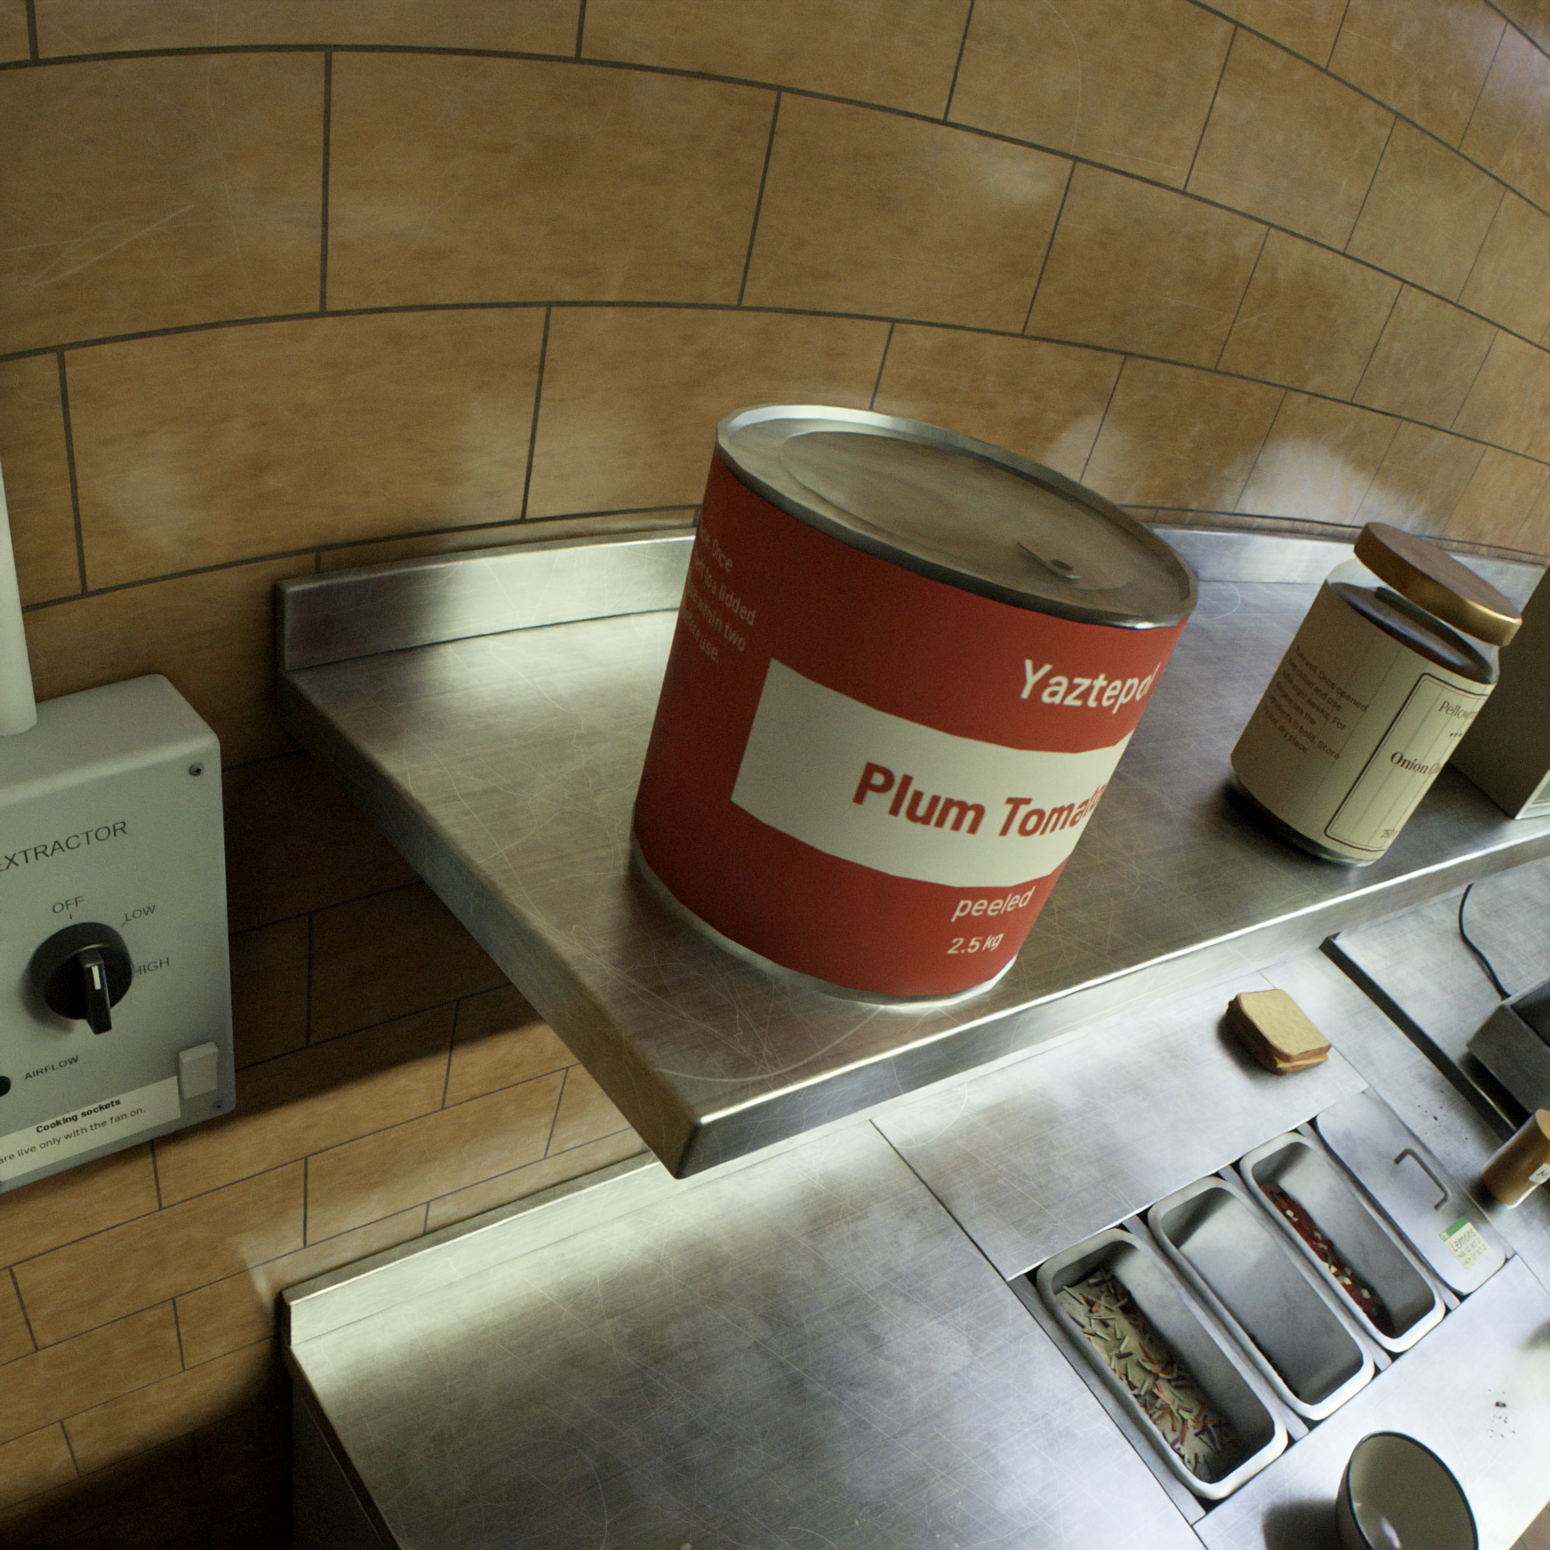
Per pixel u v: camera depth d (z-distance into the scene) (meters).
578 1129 0.916
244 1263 0.865
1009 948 0.377
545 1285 0.992
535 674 0.488
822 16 0.294
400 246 0.347
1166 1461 0.917
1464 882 0.517
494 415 0.422
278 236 0.330
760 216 0.371
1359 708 0.397
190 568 0.434
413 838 0.445
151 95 0.273
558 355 0.406
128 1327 0.865
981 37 0.308
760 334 0.422
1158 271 0.431
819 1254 1.015
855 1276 1.004
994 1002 0.391
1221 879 0.445
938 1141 1.086
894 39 0.306
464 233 0.349
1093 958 0.408
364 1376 0.948
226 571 0.442
